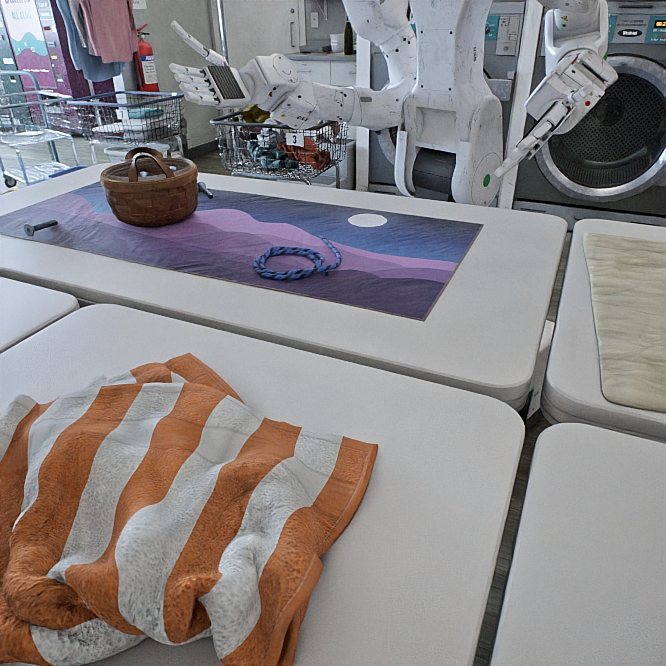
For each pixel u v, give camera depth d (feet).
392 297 2.465
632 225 3.221
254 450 1.476
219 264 2.814
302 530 1.214
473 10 3.407
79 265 2.849
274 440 1.573
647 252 2.803
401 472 1.544
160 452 1.461
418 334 2.190
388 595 1.220
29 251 3.032
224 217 3.453
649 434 1.760
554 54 3.670
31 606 1.053
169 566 1.131
